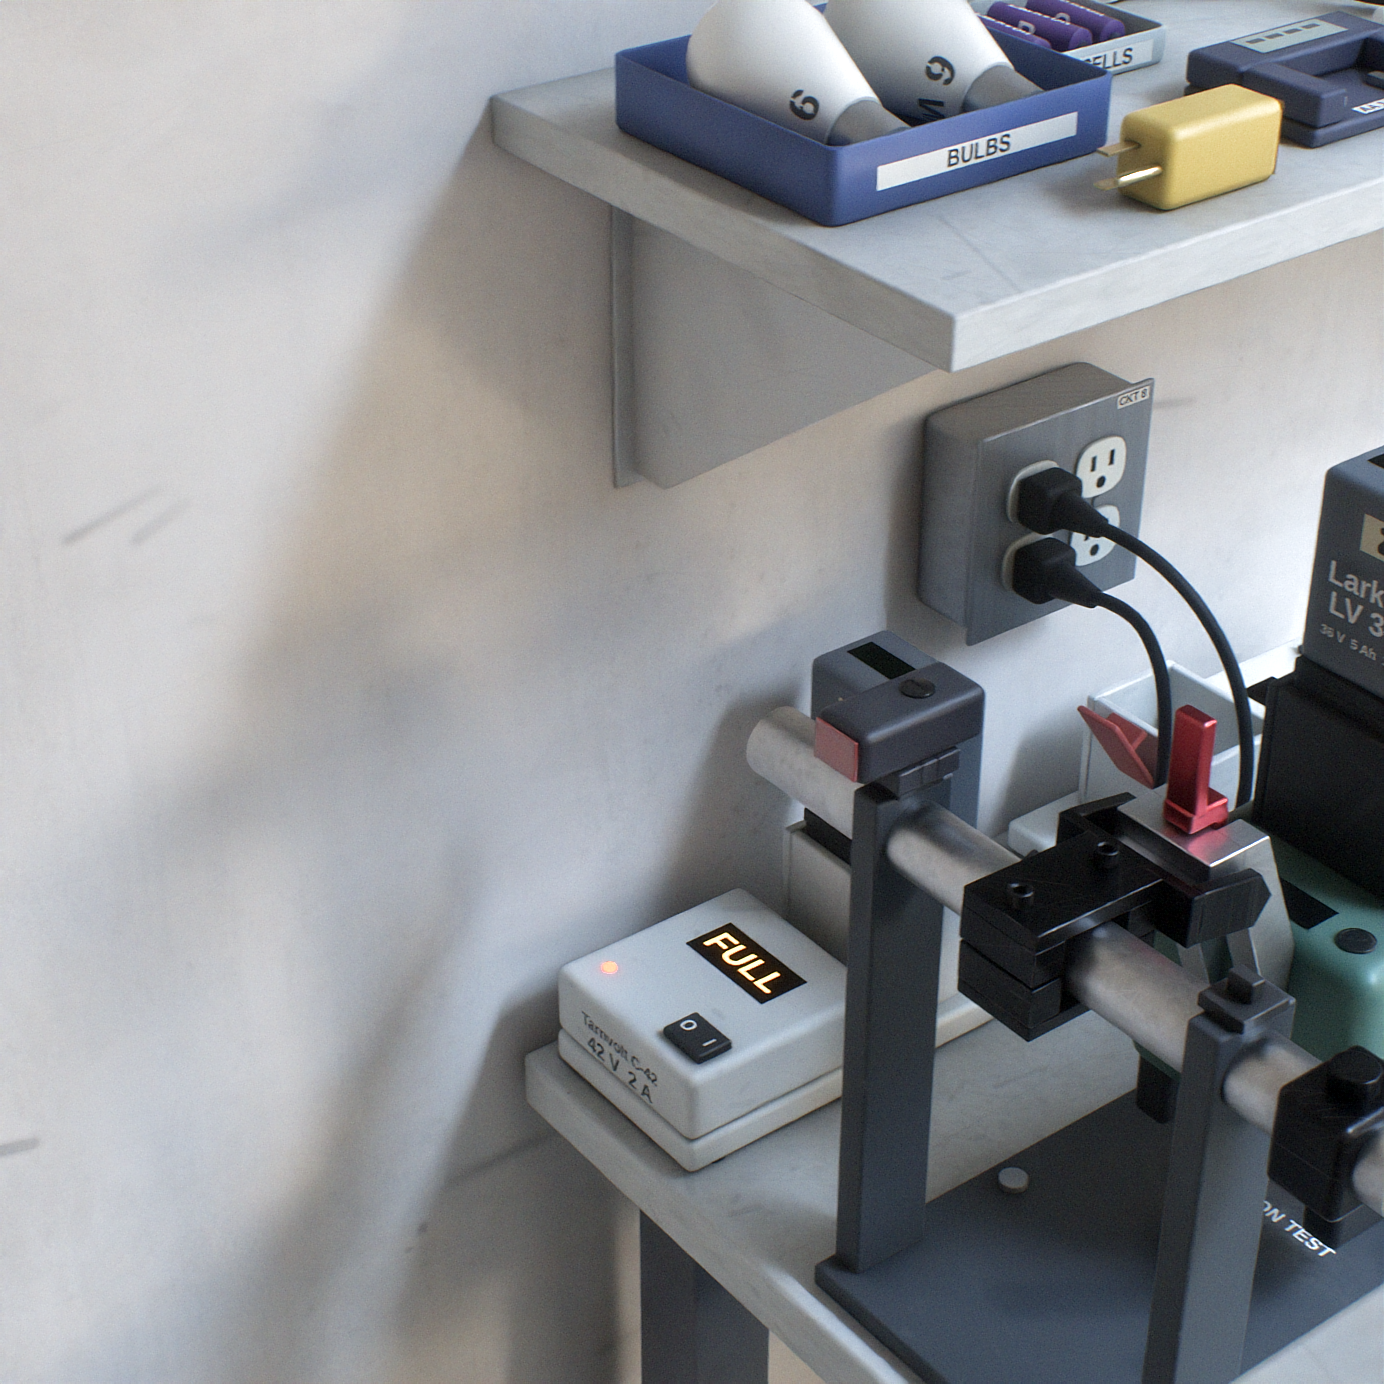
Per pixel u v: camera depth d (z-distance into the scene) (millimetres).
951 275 897
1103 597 1274
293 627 1112
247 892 1159
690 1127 1206
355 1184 1281
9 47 925
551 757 1239
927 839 1018
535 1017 1310
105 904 1114
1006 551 1303
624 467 1185
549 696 1221
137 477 1033
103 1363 1228
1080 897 966
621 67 1003
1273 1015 907
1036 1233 1174
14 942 1093
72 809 1082
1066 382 1323
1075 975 960
